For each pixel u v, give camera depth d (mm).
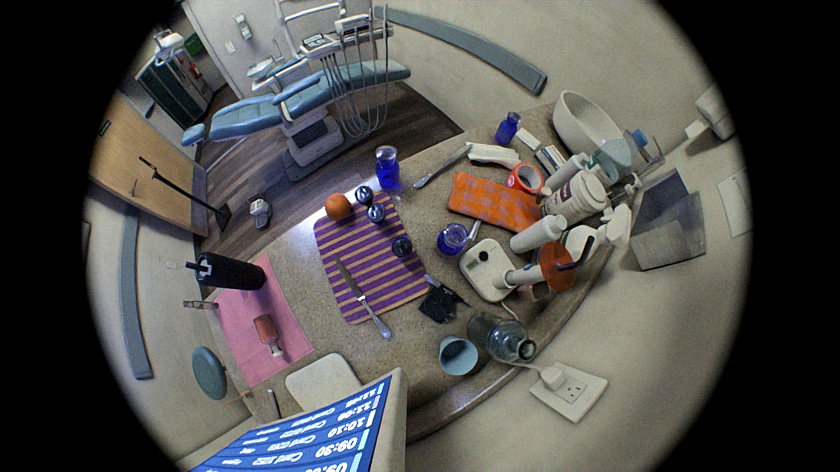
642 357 103
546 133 586
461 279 419
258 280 363
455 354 367
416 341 376
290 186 1482
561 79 618
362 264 416
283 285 394
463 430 215
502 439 156
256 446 110
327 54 695
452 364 329
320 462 81
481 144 536
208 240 1286
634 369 102
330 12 1017
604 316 229
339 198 407
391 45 1488
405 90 1905
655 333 108
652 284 168
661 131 312
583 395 132
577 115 597
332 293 397
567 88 625
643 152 343
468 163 512
